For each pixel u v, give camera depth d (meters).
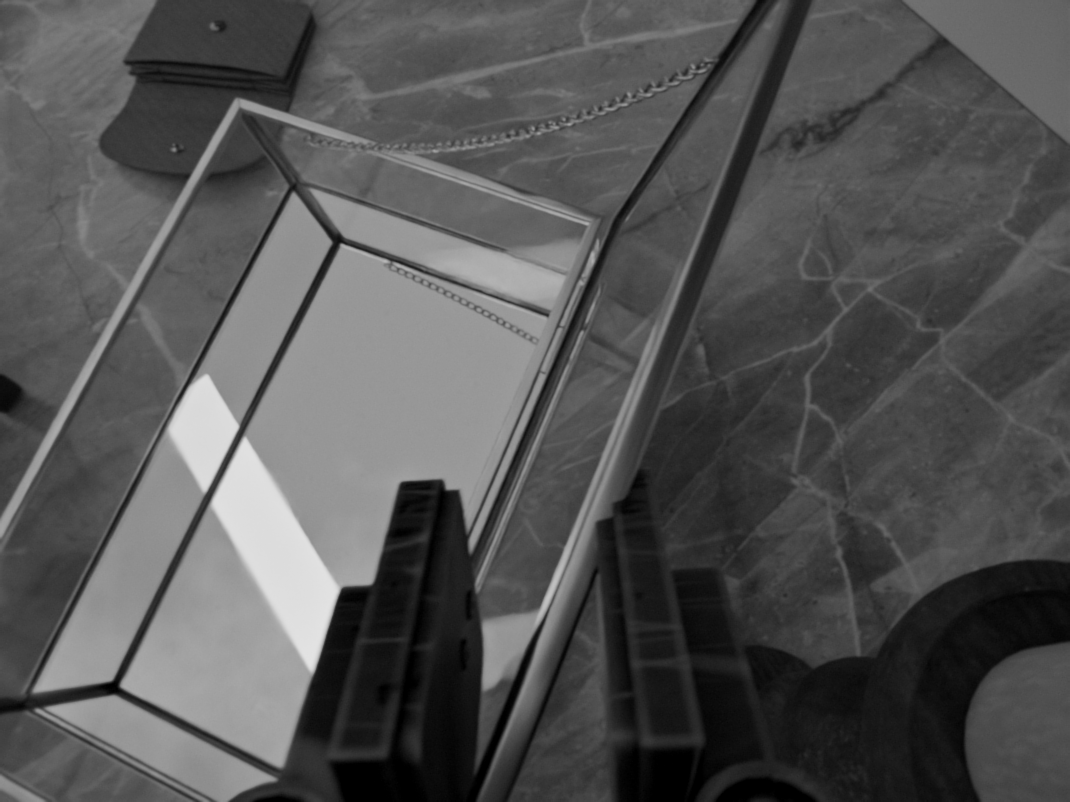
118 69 0.500
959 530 0.382
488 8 0.516
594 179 0.463
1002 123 0.477
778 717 0.276
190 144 0.462
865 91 0.487
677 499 0.389
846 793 0.205
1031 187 0.459
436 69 0.496
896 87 0.488
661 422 0.404
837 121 0.478
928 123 0.477
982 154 0.468
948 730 0.143
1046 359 0.416
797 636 0.364
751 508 0.387
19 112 0.487
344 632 0.084
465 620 0.094
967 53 0.495
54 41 0.510
